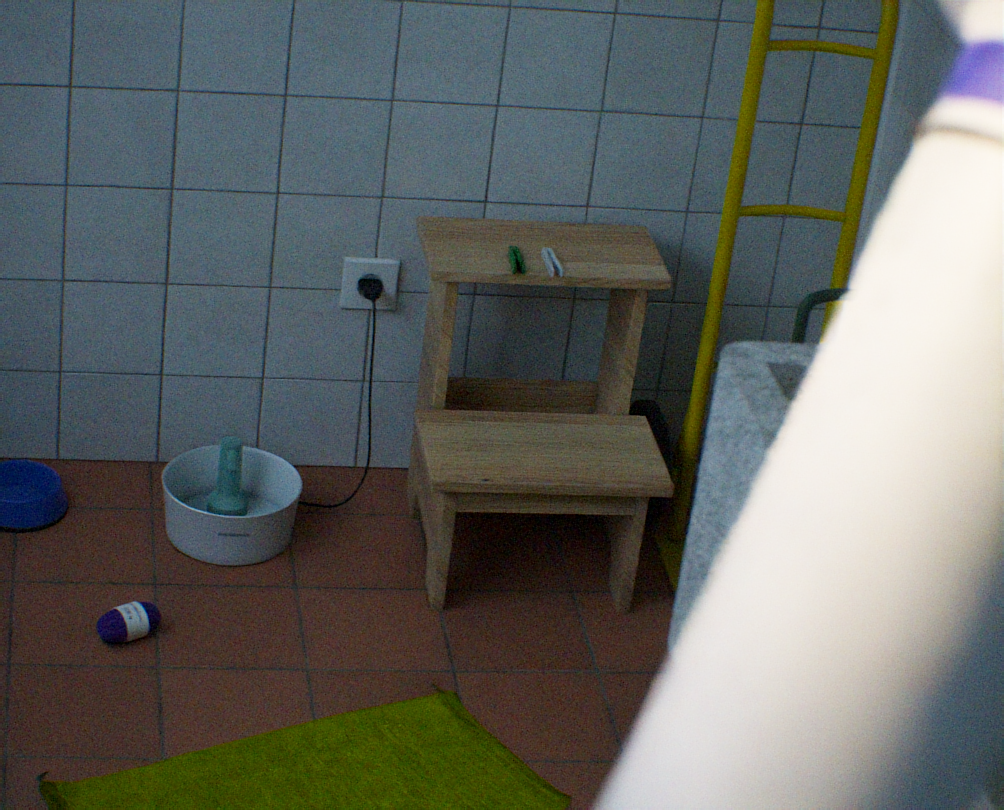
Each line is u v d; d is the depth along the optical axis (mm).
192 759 2892
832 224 3489
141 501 3420
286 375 3480
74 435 3477
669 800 749
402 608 3254
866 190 3237
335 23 3210
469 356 3511
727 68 3334
